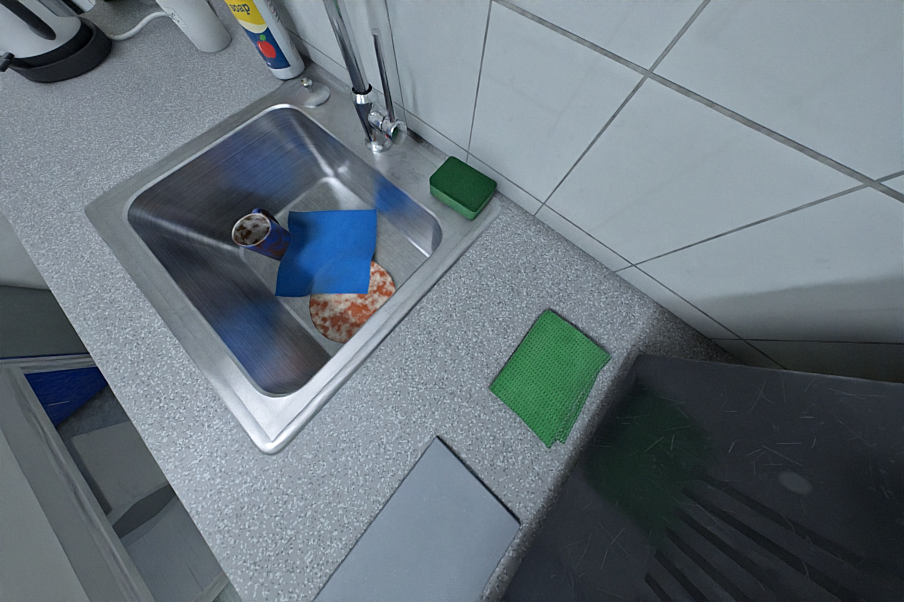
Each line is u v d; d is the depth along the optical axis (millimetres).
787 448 122
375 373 256
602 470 194
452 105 273
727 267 197
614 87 160
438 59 239
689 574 119
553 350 255
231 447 233
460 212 314
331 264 456
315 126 387
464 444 236
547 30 162
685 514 135
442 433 238
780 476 117
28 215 315
